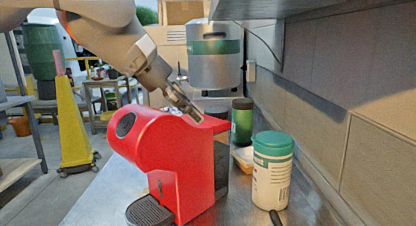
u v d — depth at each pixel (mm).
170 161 534
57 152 3093
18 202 2135
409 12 345
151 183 663
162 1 2744
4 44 2249
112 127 550
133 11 439
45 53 3381
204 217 634
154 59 496
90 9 389
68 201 2127
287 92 873
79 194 2221
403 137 361
